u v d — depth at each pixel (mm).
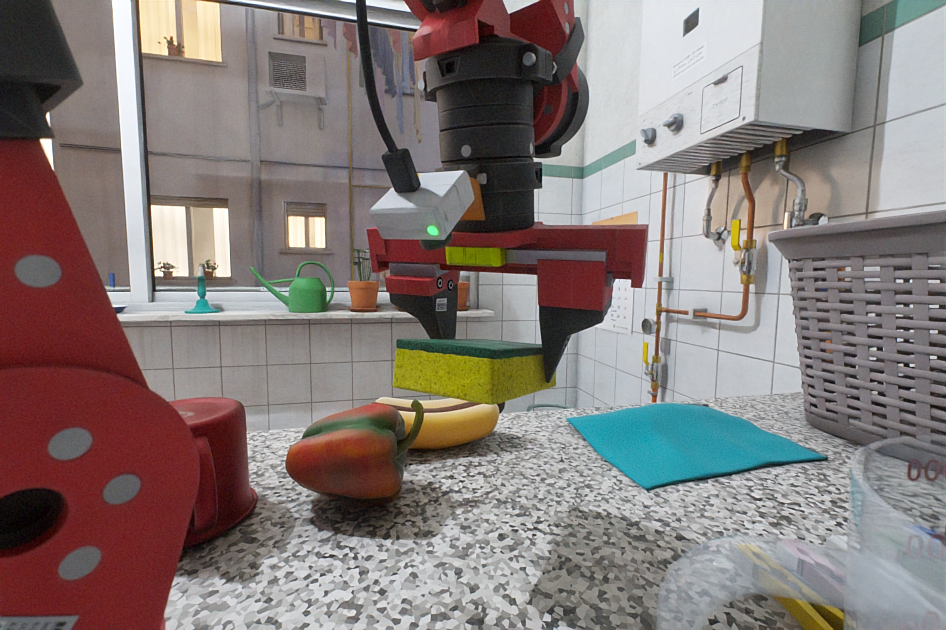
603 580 239
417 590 230
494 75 202
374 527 287
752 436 452
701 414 486
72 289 79
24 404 71
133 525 85
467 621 210
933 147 624
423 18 234
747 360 946
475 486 345
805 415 505
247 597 224
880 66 690
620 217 1436
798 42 688
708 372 1059
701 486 349
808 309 475
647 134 930
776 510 314
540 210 1669
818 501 327
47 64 69
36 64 68
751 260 888
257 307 1464
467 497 328
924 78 634
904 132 659
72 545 78
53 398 74
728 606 221
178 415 91
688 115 825
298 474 289
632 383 1380
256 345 1461
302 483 291
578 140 1682
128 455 84
